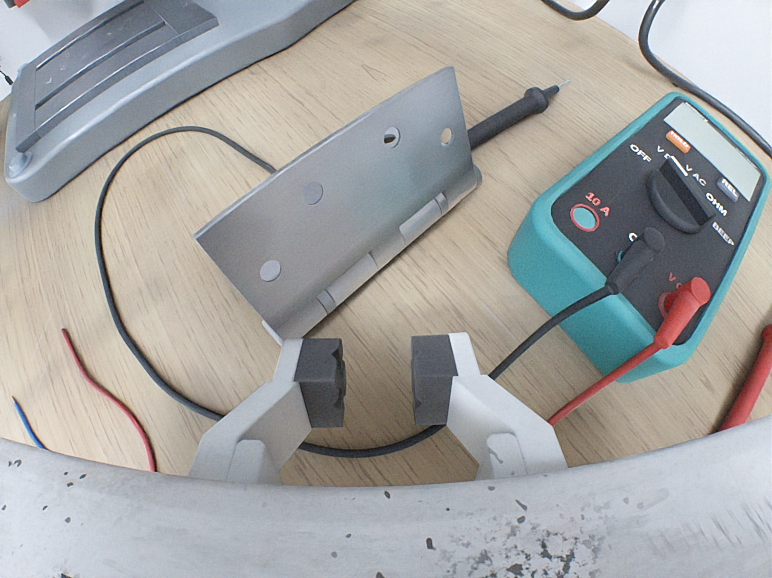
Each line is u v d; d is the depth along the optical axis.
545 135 0.198
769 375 0.136
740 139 0.208
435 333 0.153
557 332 0.151
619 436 0.132
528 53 0.235
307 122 0.204
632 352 0.117
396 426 0.138
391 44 0.237
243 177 0.188
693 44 0.225
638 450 0.129
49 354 0.150
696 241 0.125
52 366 0.147
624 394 0.139
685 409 0.134
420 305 0.158
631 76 0.230
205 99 0.219
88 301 0.161
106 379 0.145
